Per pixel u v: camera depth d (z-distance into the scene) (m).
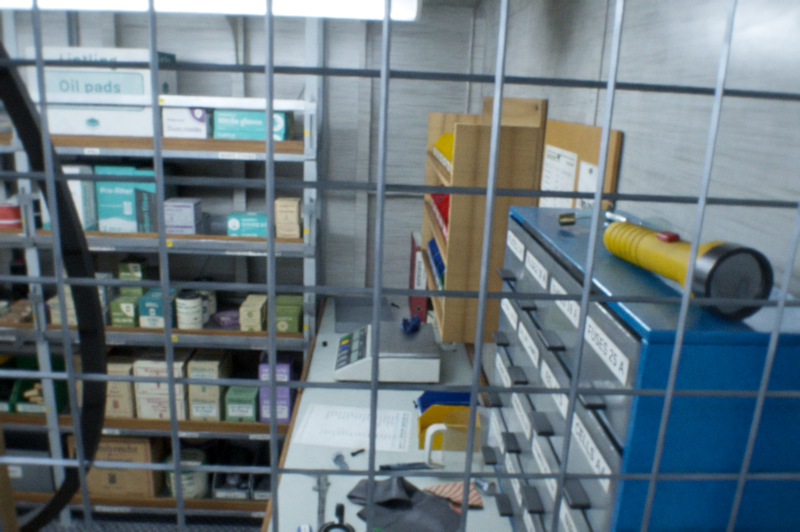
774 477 0.330
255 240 2.197
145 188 2.174
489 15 2.078
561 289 0.615
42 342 2.271
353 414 1.743
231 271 2.694
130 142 2.095
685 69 0.719
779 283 0.536
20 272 2.491
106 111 2.095
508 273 0.834
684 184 0.715
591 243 0.290
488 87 2.059
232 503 2.478
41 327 2.256
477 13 2.346
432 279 1.821
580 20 1.113
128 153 2.105
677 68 0.739
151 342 2.287
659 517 0.459
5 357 2.656
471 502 1.364
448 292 0.298
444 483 1.449
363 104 2.453
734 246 0.434
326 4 1.155
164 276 0.288
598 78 1.003
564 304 0.603
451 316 1.434
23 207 2.121
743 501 0.458
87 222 2.236
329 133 2.552
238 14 2.284
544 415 0.651
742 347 0.424
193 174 2.580
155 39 0.261
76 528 2.475
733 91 0.276
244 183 0.281
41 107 0.266
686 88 0.275
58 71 2.056
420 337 2.045
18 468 2.489
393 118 2.543
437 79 0.272
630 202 0.870
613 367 0.474
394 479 1.364
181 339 2.273
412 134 2.562
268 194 0.279
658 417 0.436
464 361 2.127
